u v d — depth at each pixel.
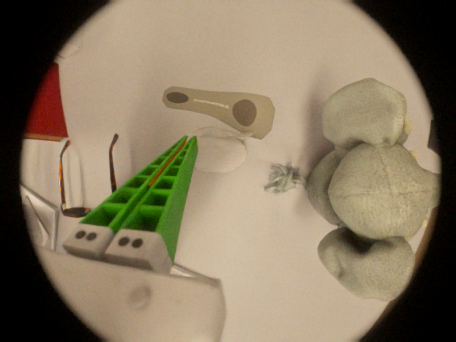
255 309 0.337
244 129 0.313
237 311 0.340
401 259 0.118
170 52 0.321
